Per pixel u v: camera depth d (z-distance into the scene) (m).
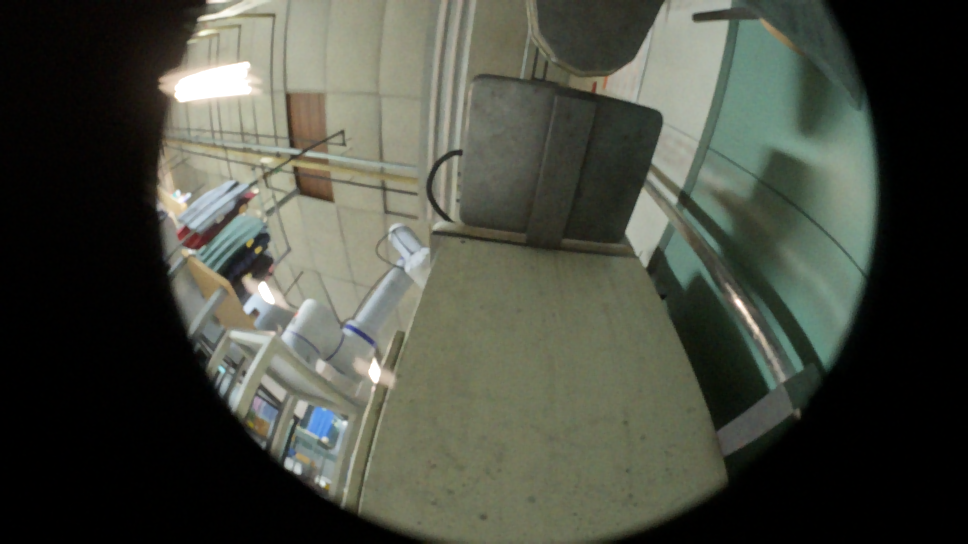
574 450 0.181
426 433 0.179
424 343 0.269
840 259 0.167
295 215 2.728
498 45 2.004
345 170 2.337
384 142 2.375
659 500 0.117
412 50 1.986
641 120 0.384
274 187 2.616
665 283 0.578
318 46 1.925
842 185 0.179
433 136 1.872
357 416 0.592
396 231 1.151
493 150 0.408
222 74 1.603
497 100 0.376
